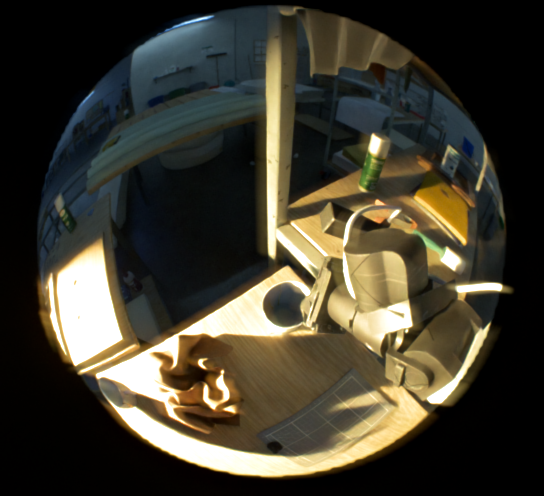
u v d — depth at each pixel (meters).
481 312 0.947
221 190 1.885
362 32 0.082
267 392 0.307
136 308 0.886
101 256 0.467
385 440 0.167
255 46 3.934
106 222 0.571
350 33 0.094
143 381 0.288
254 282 1.324
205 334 0.368
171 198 1.839
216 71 4.127
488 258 1.348
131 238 1.539
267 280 0.455
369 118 1.149
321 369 0.333
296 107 3.638
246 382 0.319
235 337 0.376
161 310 0.945
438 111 1.650
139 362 0.316
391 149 1.855
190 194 1.863
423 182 0.661
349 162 1.691
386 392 0.279
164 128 0.928
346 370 0.327
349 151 1.681
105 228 0.553
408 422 0.187
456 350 0.072
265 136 2.622
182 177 2.050
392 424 0.208
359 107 1.168
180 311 1.182
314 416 0.267
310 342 0.370
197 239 1.533
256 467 0.164
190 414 0.232
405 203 0.625
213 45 3.270
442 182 0.692
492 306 0.884
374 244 0.147
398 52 0.076
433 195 0.611
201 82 4.095
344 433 0.227
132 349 0.336
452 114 2.647
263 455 0.200
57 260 0.450
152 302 0.968
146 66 2.602
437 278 0.142
